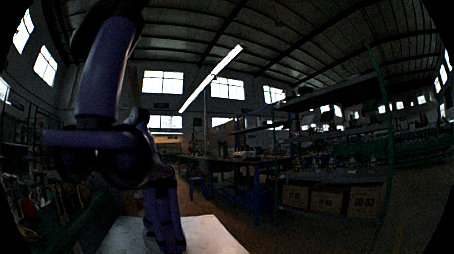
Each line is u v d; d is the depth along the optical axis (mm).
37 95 3768
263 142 11391
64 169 60
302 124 1568
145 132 450
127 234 390
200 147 12878
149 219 369
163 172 172
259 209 1966
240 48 2474
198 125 12998
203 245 409
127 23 75
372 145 2808
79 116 57
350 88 1078
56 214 198
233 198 2594
